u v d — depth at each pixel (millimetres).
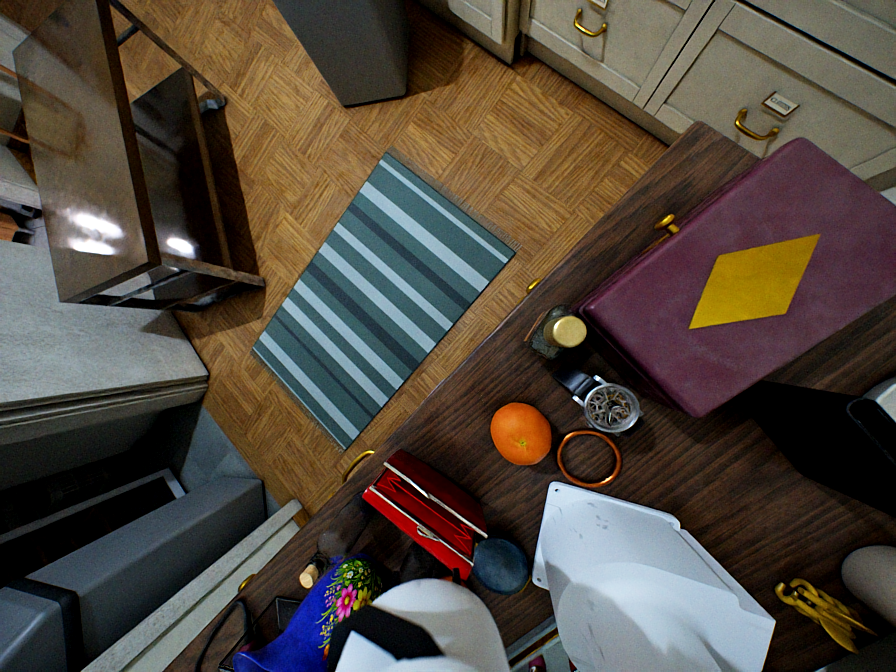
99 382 1000
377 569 296
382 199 1095
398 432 298
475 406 275
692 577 169
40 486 1581
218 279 1131
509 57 936
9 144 1668
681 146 224
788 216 154
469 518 213
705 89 643
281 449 1273
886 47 433
